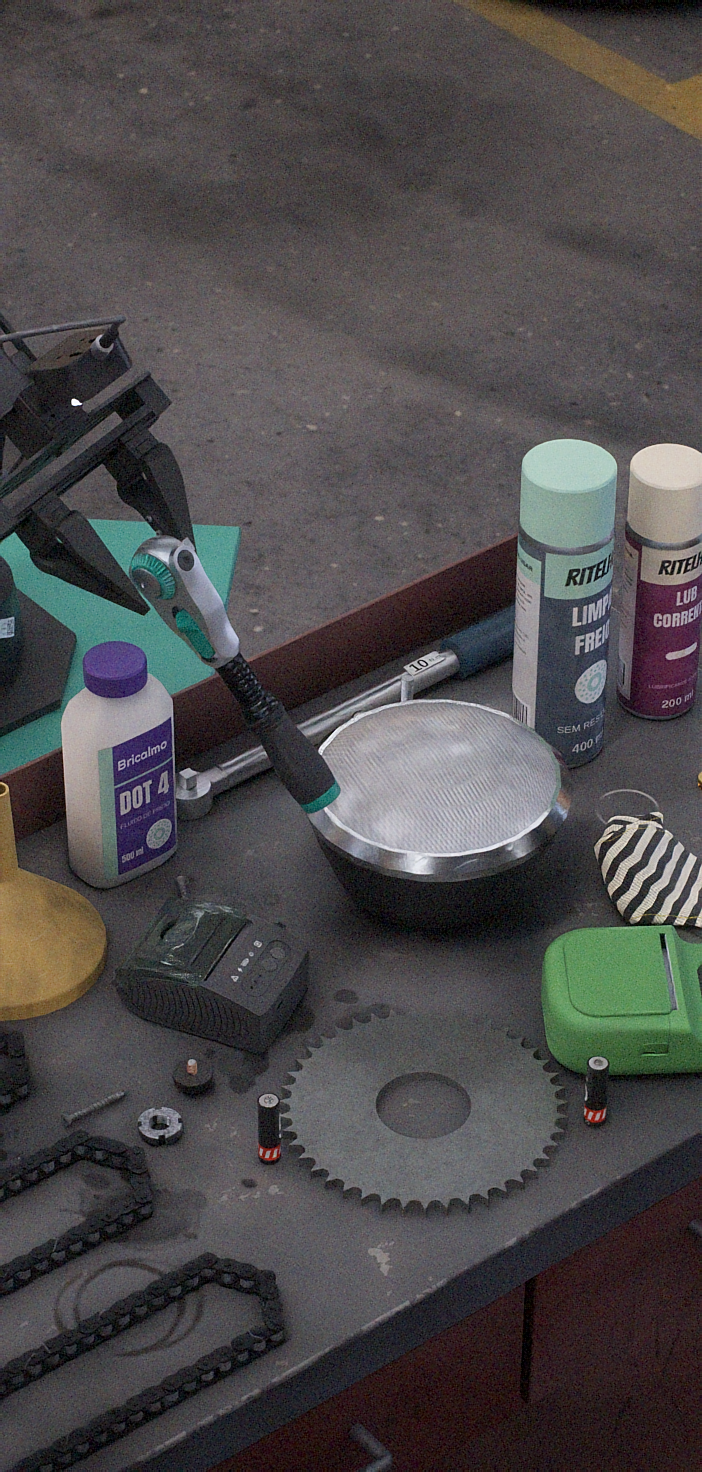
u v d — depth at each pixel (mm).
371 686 2593
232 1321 2145
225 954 2337
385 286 4698
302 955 2348
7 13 5309
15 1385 2098
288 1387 2136
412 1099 2294
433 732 2401
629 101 5097
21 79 5146
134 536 3025
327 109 5074
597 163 4956
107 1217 2190
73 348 2138
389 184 4907
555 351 4576
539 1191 2230
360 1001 2366
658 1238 2330
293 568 4206
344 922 2427
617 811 2519
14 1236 2198
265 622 4124
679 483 2478
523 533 2454
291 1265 2181
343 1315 2149
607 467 2431
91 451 2210
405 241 4788
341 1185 2231
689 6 5333
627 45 5232
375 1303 2156
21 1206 2218
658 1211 2313
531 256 4759
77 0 5341
